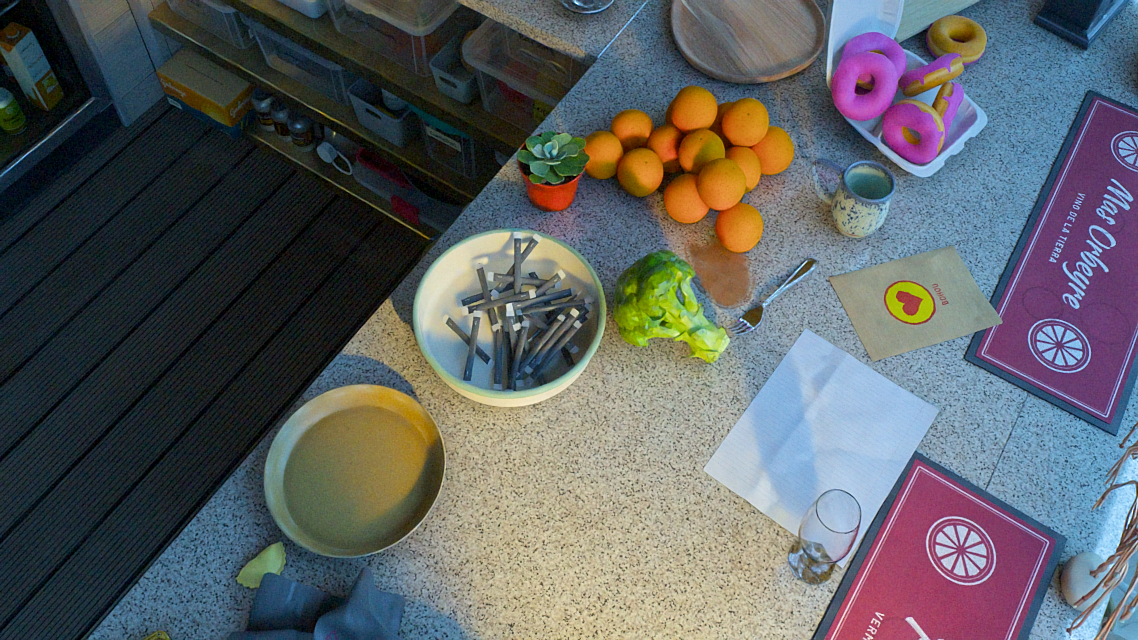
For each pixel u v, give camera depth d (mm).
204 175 2880
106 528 2319
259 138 2891
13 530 2316
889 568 1295
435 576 1292
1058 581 1291
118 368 2545
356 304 2649
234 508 1340
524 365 1435
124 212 2808
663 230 1589
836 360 1462
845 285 1532
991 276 1544
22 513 2338
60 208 2817
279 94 2638
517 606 1271
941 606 1269
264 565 1282
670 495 1351
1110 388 1436
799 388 1438
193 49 2747
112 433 2449
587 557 1305
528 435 1398
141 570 2282
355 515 1328
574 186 1575
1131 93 1751
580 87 1754
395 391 1400
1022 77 1770
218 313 2631
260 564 1282
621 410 1419
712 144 1550
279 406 2487
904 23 1805
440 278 1514
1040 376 1446
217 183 2873
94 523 2326
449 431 1401
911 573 1291
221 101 2797
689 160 1558
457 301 1510
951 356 1468
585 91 1749
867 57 1597
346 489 1348
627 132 1617
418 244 2752
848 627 1254
